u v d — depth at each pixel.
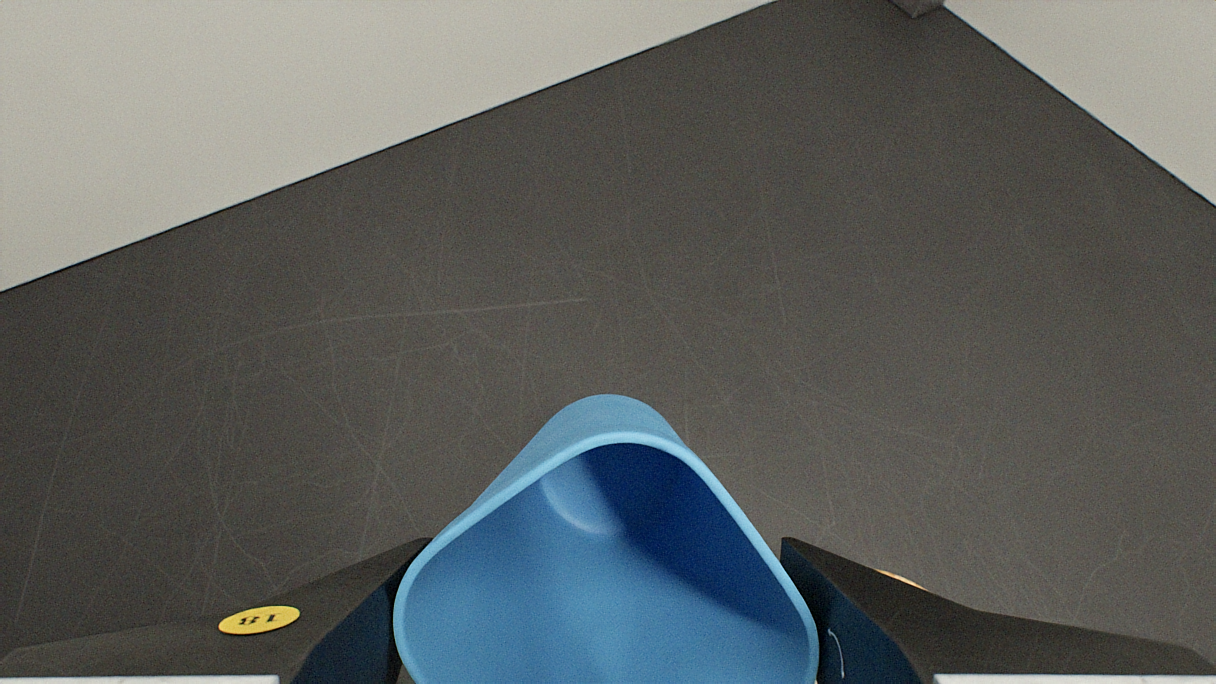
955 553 0.333
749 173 0.456
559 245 0.418
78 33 0.307
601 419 0.132
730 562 0.151
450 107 0.456
